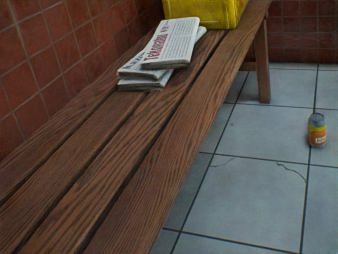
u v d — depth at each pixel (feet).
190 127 2.149
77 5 2.907
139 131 2.180
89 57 3.057
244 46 3.098
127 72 2.654
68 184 1.865
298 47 5.484
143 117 2.311
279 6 5.310
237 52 3.004
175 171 1.830
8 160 2.091
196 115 2.254
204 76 2.701
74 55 2.880
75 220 1.630
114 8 3.396
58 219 1.648
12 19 2.323
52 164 2.007
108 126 2.271
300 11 5.246
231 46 3.129
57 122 2.391
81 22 2.956
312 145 3.824
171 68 2.587
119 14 3.476
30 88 2.467
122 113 2.386
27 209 1.728
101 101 2.590
